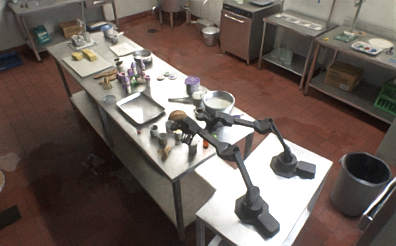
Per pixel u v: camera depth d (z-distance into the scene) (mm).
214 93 2056
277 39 4509
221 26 4444
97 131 3029
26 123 3471
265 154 2029
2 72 4448
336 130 3259
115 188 2698
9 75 4372
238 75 4233
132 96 2324
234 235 1568
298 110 3557
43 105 3751
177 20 5994
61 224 2421
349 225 2360
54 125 3431
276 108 3598
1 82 4219
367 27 3378
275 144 2104
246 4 4111
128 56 2914
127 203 2568
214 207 1706
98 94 2393
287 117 3456
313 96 3782
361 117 3428
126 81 2310
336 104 3636
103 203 2573
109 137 2758
